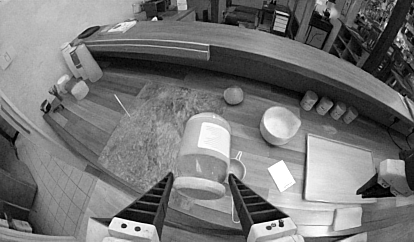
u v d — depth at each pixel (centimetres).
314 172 40.8
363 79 40.0
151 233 7.1
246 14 231.7
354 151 44.1
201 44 43.5
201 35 47.2
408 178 8.3
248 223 9.3
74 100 56.7
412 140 44.5
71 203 91.8
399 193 10.9
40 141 50.7
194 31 49.2
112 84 62.4
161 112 53.3
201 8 199.6
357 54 137.7
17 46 22.0
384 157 41.4
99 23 75.6
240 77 65.2
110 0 74.5
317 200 34.7
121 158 42.4
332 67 41.3
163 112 53.3
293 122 45.8
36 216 62.7
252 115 53.8
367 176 37.3
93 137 46.0
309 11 123.5
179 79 63.7
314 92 52.9
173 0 152.8
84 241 72.5
